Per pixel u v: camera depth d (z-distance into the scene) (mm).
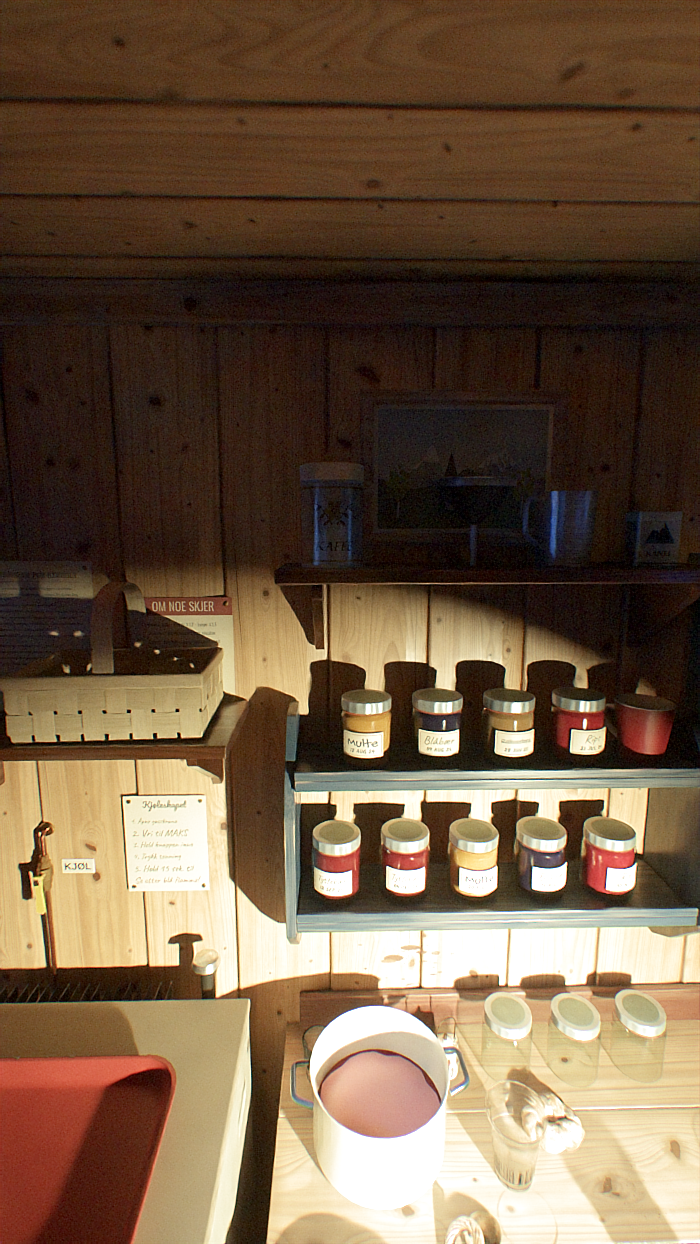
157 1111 776
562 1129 871
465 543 942
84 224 717
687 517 963
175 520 944
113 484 938
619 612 992
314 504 804
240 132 552
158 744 785
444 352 912
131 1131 752
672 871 966
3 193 652
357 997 1072
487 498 810
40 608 961
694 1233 765
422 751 897
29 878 1041
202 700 791
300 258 814
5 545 947
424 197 660
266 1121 1135
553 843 921
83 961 1070
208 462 933
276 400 918
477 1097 949
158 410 916
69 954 1067
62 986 1077
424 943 1080
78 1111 778
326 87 496
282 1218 782
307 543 822
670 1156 859
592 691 935
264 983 1086
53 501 935
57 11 423
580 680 1005
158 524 945
